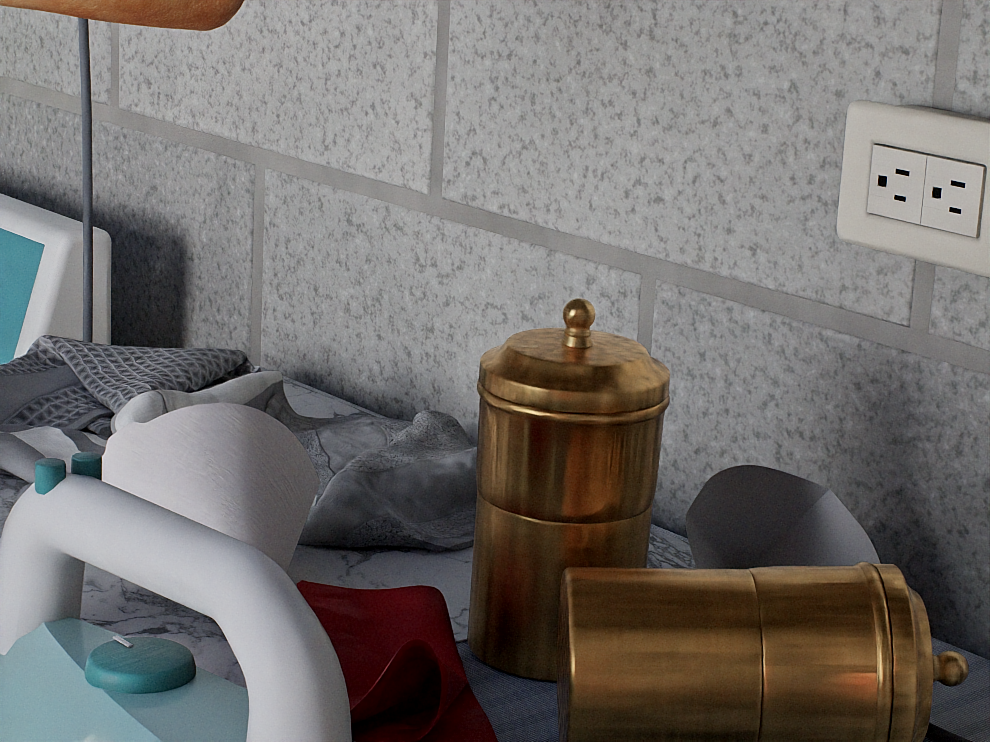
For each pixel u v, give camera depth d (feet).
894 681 3.072
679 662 3.073
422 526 4.094
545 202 4.521
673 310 4.276
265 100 5.235
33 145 6.111
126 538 2.719
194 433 3.675
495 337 4.696
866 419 3.939
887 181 3.625
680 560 4.055
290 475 3.777
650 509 3.516
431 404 4.894
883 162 3.627
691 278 4.237
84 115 5.019
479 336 4.736
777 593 3.128
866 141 3.650
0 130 6.245
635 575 3.166
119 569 2.742
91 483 2.851
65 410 4.638
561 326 4.530
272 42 5.184
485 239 4.681
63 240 5.284
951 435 3.798
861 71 3.849
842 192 3.708
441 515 4.146
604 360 3.410
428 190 4.813
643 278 4.337
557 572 3.439
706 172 4.164
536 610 3.461
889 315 3.870
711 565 3.795
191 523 2.693
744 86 4.063
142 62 5.628
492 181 4.640
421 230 4.843
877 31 3.812
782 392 4.085
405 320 4.927
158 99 5.593
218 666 3.476
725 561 3.911
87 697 2.763
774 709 3.078
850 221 3.698
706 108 4.143
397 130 4.864
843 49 3.874
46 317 5.289
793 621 3.096
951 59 3.707
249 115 5.293
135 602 3.720
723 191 4.136
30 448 4.324
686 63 4.168
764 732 3.095
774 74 4.003
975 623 3.811
